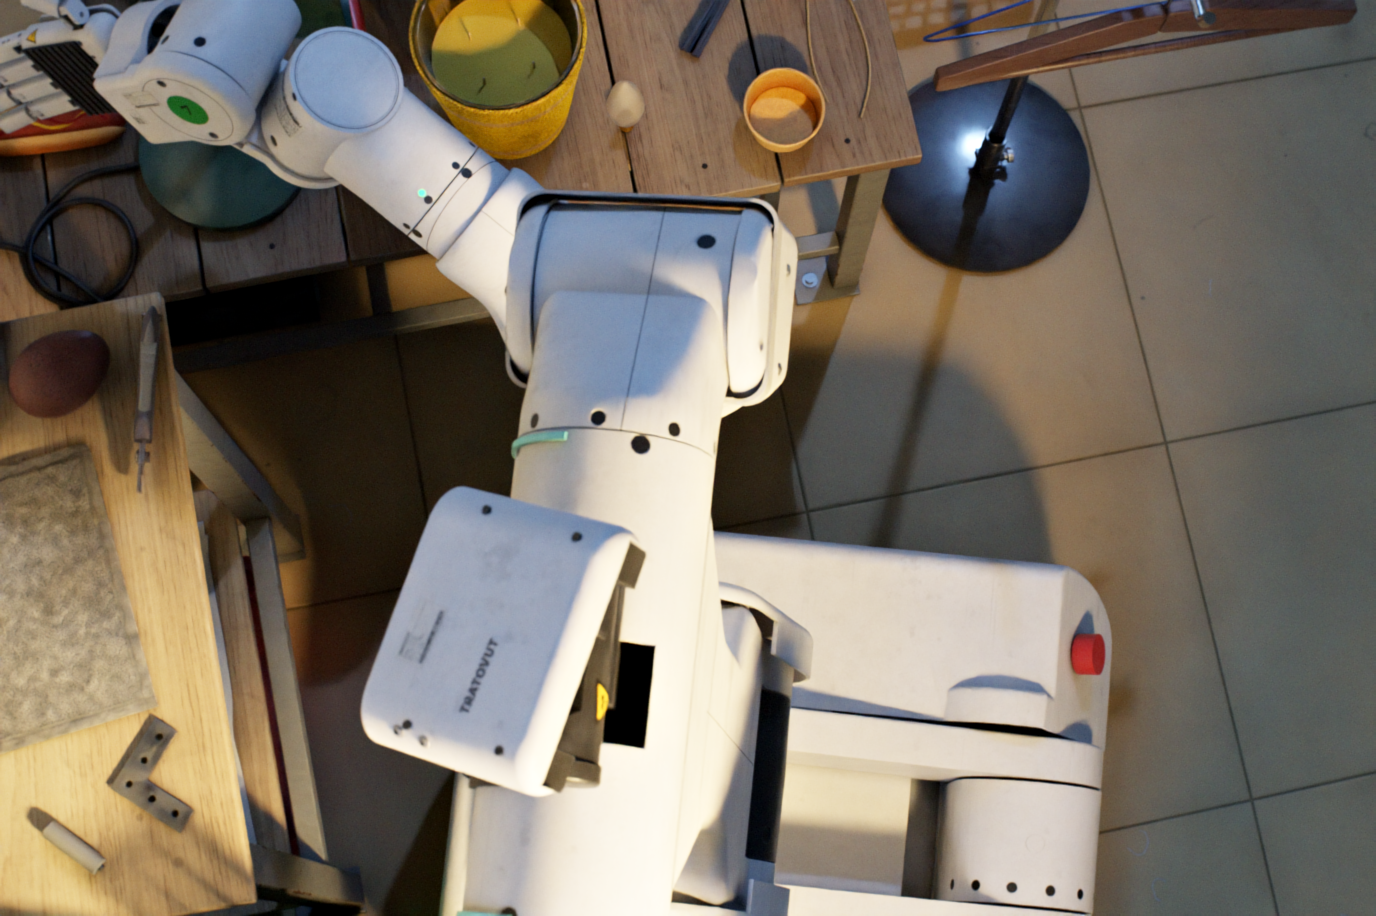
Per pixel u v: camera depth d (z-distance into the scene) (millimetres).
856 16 2071
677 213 1199
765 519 2422
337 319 2468
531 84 1923
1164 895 2334
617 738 1428
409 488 2426
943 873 2061
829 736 1958
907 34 2553
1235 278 2490
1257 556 2418
